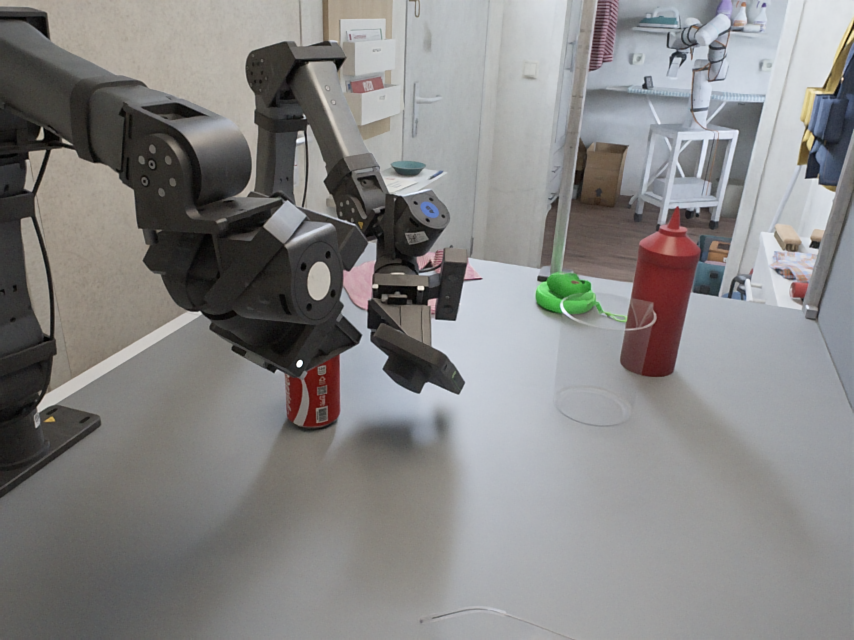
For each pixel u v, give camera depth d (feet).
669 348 3.190
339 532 2.224
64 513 2.255
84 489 2.366
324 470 2.512
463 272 2.885
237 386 3.025
